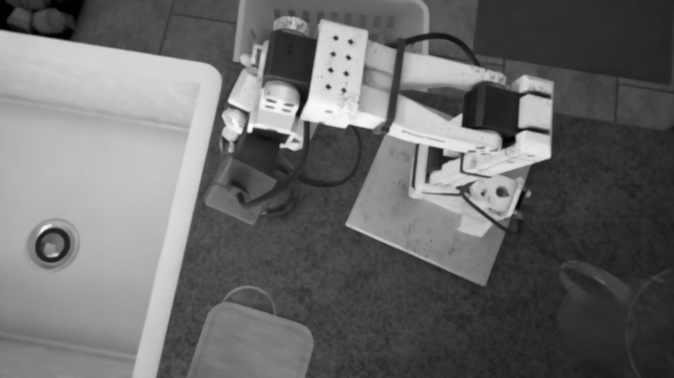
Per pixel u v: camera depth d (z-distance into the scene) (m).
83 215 0.765
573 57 1.548
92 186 0.774
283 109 0.265
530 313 0.514
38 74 0.647
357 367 0.502
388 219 0.522
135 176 0.778
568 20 1.574
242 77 0.318
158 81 0.595
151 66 0.578
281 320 0.506
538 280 0.521
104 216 0.765
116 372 0.643
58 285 0.744
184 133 0.793
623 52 1.553
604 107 1.523
